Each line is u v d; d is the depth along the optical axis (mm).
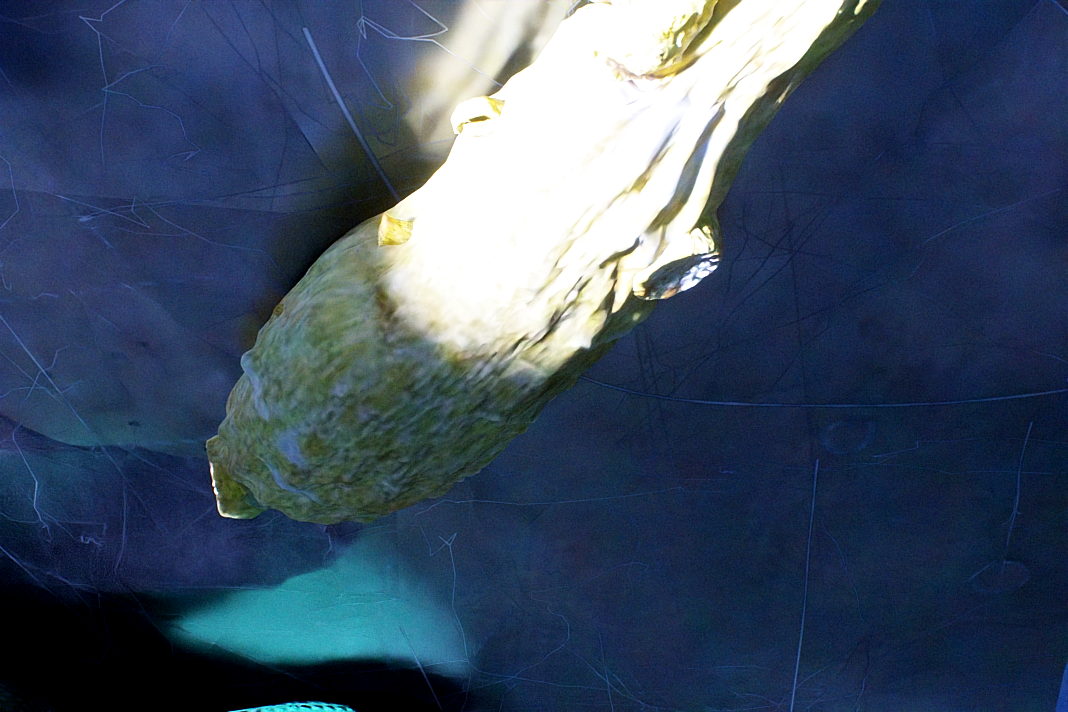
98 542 132
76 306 101
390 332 78
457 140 78
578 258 72
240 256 95
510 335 76
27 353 106
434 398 80
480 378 79
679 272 75
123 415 113
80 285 99
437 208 78
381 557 131
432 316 77
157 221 93
